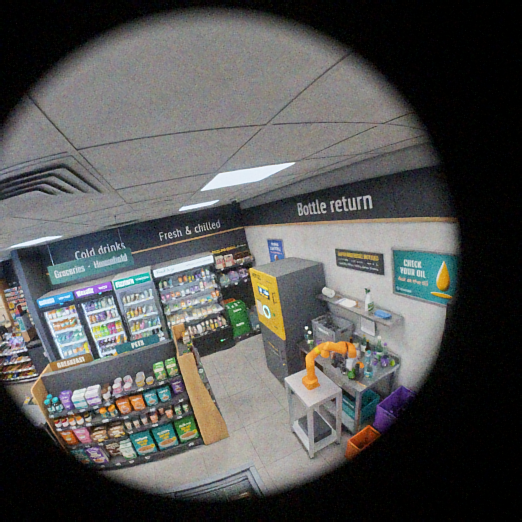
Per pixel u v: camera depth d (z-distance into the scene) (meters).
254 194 3.633
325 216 2.535
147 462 2.261
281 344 2.820
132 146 0.629
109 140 0.548
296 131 0.797
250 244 4.907
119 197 1.343
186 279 4.363
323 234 2.666
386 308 2.004
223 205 4.841
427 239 1.490
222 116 0.563
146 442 2.227
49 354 3.486
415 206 1.515
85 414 2.113
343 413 2.234
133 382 2.355
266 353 3.436
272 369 3.341
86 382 2.319
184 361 2.217
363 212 2.018
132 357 2.435
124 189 1.174
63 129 0.427
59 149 0.512
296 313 2.737
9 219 1.087
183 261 4.107
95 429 2.185
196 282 4.712
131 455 2.194
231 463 2.117
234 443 2.371
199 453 2.315
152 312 4.049
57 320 3.649
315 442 1.998
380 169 1.743
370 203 1.904
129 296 3.990
